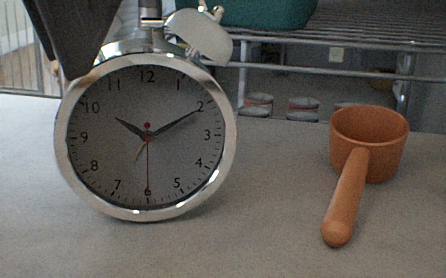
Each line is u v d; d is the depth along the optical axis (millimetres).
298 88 4020
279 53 5139
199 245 305
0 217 325
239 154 430
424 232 328
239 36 530
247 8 556
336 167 398
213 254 297
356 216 344
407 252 307
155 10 527
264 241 312
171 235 314
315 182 388
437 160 435
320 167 413
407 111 1534
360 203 360
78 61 273
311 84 4140
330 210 314
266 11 553
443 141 476
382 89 4031
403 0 889
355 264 294
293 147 449
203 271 282
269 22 557
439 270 292
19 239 303
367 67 4398
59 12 259
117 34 2673
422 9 774
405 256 303
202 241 309
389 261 298
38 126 471
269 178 391
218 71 4400
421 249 310
